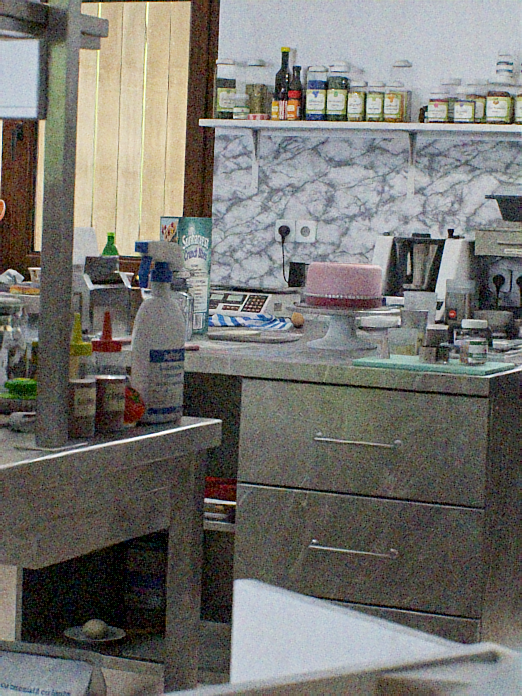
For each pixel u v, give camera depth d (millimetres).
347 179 6399
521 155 6136
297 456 3847
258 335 4498
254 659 1636
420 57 6266
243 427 3896
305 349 4180
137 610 4567
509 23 6130
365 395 3776
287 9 6460
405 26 6282
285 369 3817
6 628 5066
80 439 2392
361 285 4216
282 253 6478
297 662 1585
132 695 4426
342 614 1536
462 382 3659
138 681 4557
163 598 4562
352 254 6407
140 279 2587
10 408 2577
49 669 2594
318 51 6420
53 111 2256
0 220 7006
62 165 2255
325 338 4287
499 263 6188
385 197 6344
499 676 308
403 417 3744
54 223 2264
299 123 6246
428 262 6019
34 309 6119
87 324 4019
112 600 4596
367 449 3781
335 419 3807
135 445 2434
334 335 4276
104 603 4557
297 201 6482
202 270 4565
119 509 2556
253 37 6520
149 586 4563
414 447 3738
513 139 6146
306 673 1304
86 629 4209
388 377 3724
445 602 3729
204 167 6623
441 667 1358
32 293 6181
